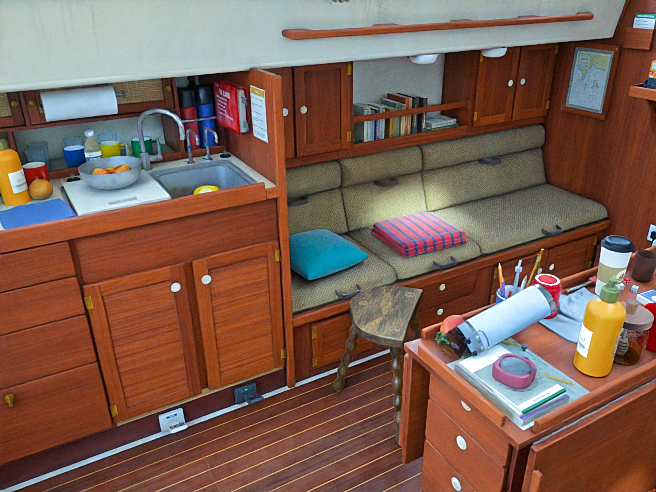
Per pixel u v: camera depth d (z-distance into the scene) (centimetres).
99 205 178.0
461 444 133.1
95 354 185.4
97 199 182.8
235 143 226.1
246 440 208.7
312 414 220.7
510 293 145.2
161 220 178.6
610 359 124.5
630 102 280.7
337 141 262.2
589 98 299.2
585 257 308.0
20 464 189.2
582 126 307.9
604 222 302.8
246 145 215.2
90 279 176.4
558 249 291.6
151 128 243.3
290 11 190.8
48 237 163.6
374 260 248.9
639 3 265.9
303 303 224.2
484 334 127.7
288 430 213.1
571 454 117.4
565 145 320.4
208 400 218.4
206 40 182.4
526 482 114.0
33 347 174.0
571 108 309.2
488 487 128.2
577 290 161.0
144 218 175.6
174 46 178.5
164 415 209.1
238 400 223.6
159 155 215.0
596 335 122.4
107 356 187.7
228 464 198.6
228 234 194.5
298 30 193.2
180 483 191.3
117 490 189.0
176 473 195.2
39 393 180.8
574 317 146.8
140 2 166.6
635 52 272.9
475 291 273.8
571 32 264.1
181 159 226.3
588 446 120.1
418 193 292.7
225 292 201.7
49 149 226.6
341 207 273.1
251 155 212.8
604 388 118.7
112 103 189.0
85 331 180.5
